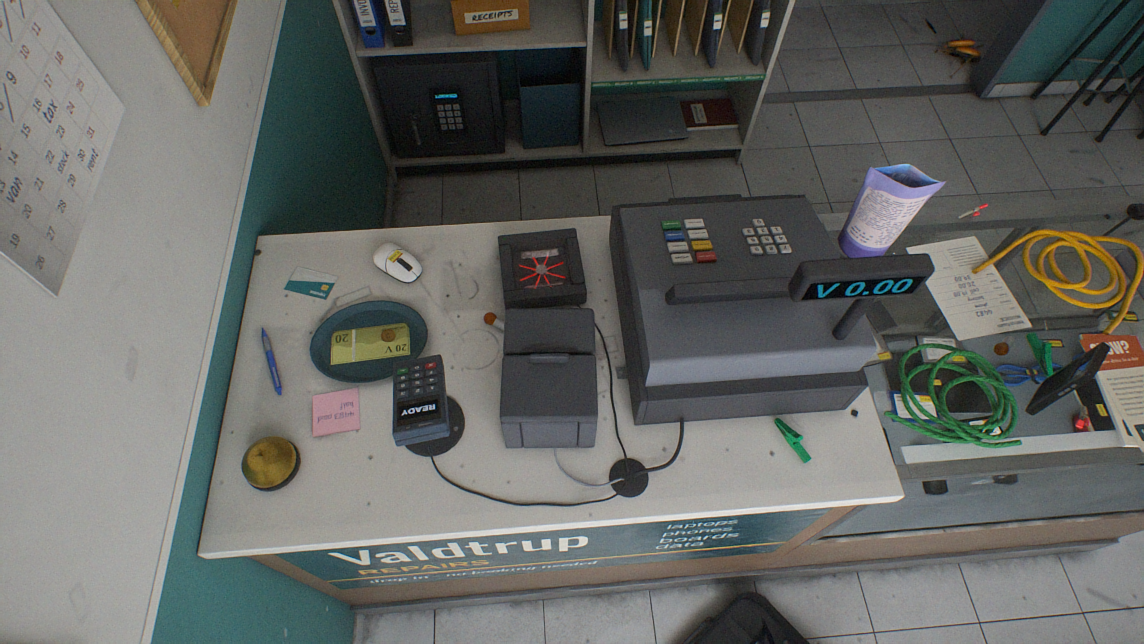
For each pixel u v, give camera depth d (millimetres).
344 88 2006
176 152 1020
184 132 1048
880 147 2738
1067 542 1831
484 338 1186
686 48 2350
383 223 2415
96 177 821
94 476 788
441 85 2249
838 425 1112
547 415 972
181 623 947
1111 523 1620
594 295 1235
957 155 2721
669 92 2730
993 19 3169
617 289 1209
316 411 1111
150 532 890
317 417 1105
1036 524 1558
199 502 1018
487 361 1163
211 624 1029
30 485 689
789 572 1797
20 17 713
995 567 1910
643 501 1044
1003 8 3212
